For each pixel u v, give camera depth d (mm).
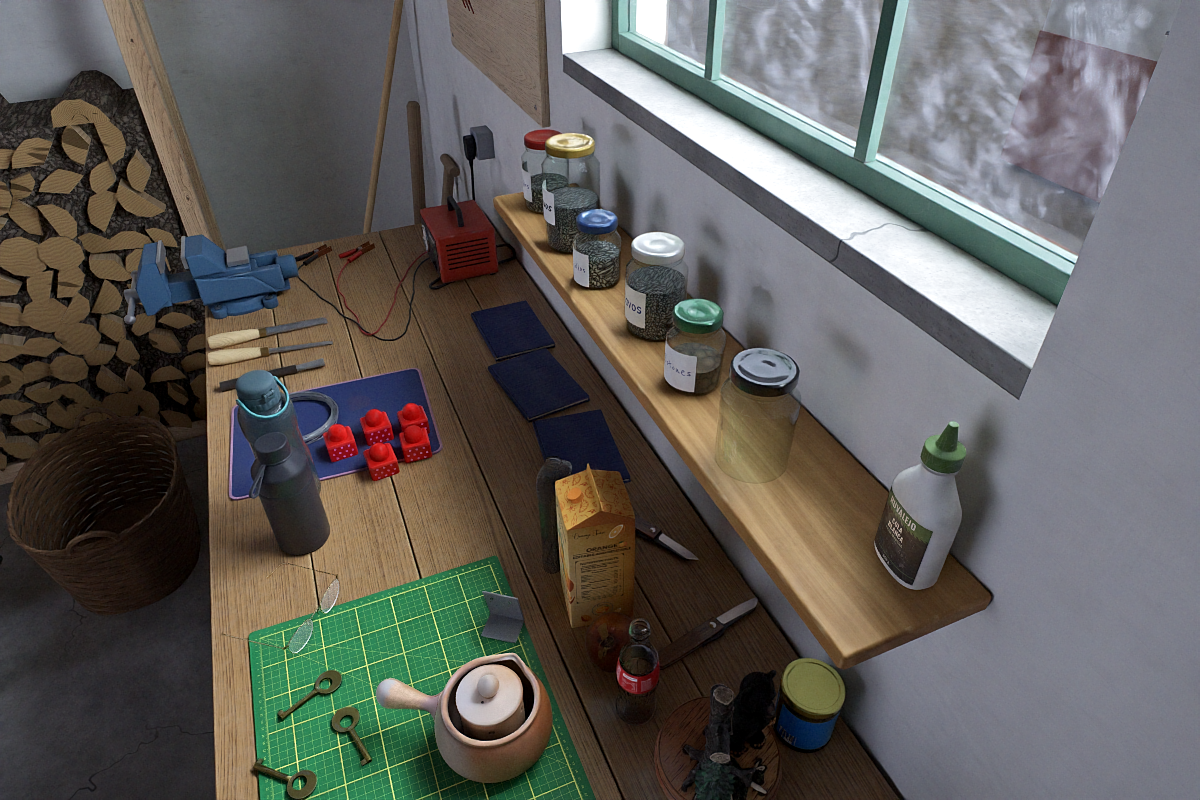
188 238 1704
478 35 1699
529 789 887
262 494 1094
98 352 2407
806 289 814
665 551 1170
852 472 786
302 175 2690
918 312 667
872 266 708
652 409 878
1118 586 546
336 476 1306
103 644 2067
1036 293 657
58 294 2261
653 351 963
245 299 1740
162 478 2446
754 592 1121
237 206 2664
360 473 1315
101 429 2332
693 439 830
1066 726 624
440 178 2679
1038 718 651
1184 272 451
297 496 1104
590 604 1039
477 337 1644
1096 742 599
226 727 953
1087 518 557
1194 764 523
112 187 2197
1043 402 568
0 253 2136
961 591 667
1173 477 488
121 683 1973
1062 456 564
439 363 1569
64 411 2496
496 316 1689
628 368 935
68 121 2029
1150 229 464
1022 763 683
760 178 862
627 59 1265
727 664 1016
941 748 790
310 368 1551
